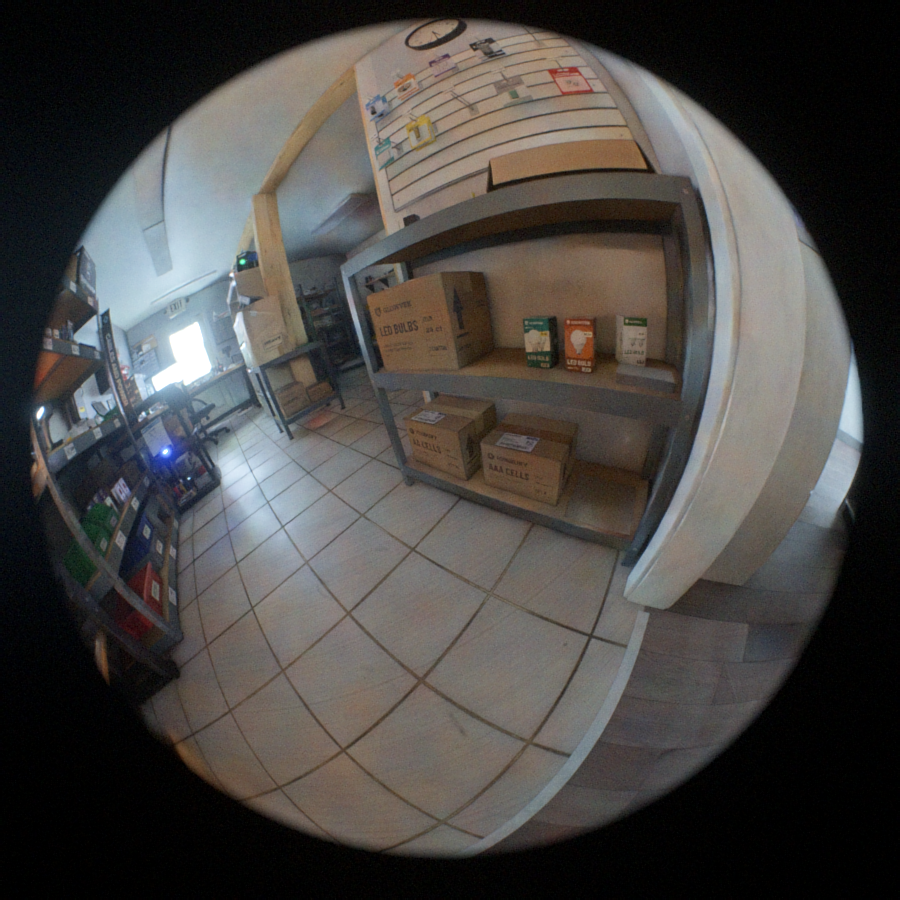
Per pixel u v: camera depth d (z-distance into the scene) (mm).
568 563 627
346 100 455
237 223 1430
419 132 386
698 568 295
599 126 197
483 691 377
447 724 312
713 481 238
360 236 3648
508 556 702
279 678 389
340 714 326
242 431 2493
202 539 920
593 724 226
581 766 135
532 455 645
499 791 128
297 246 2987
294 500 1133
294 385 1817
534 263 593
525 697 342
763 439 154
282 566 772
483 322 718
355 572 736
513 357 675
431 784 163
